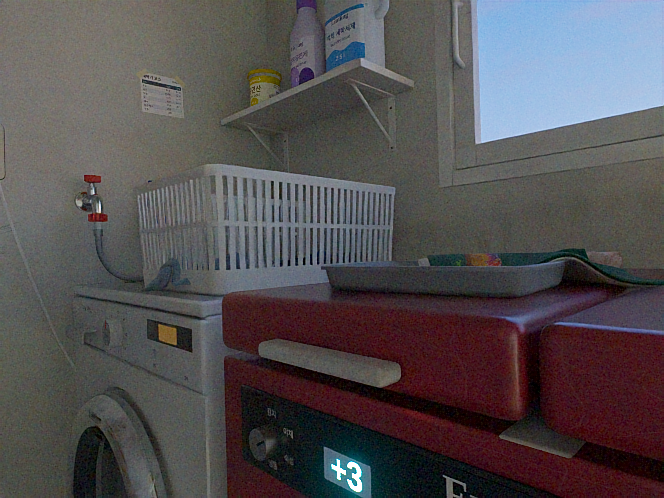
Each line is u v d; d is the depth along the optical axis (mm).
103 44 1117
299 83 1144
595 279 433
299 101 1133
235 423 460
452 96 1001
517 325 251
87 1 1093
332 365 315
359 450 329
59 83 1045
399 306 317
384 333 311
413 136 1068
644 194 739
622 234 762
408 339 296
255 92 1291
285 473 393
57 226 1034
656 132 734
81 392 961
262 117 1259
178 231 693
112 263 1118
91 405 770
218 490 575
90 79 1093
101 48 1113
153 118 1203
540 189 858
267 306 411
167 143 1229
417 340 291
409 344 296
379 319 315
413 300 351
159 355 656
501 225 915
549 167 842
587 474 223
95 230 1009
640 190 743
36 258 1003
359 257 834
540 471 240
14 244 975
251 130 1320
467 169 964
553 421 232
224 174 623
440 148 1011
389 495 309
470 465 267
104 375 849
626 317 244
